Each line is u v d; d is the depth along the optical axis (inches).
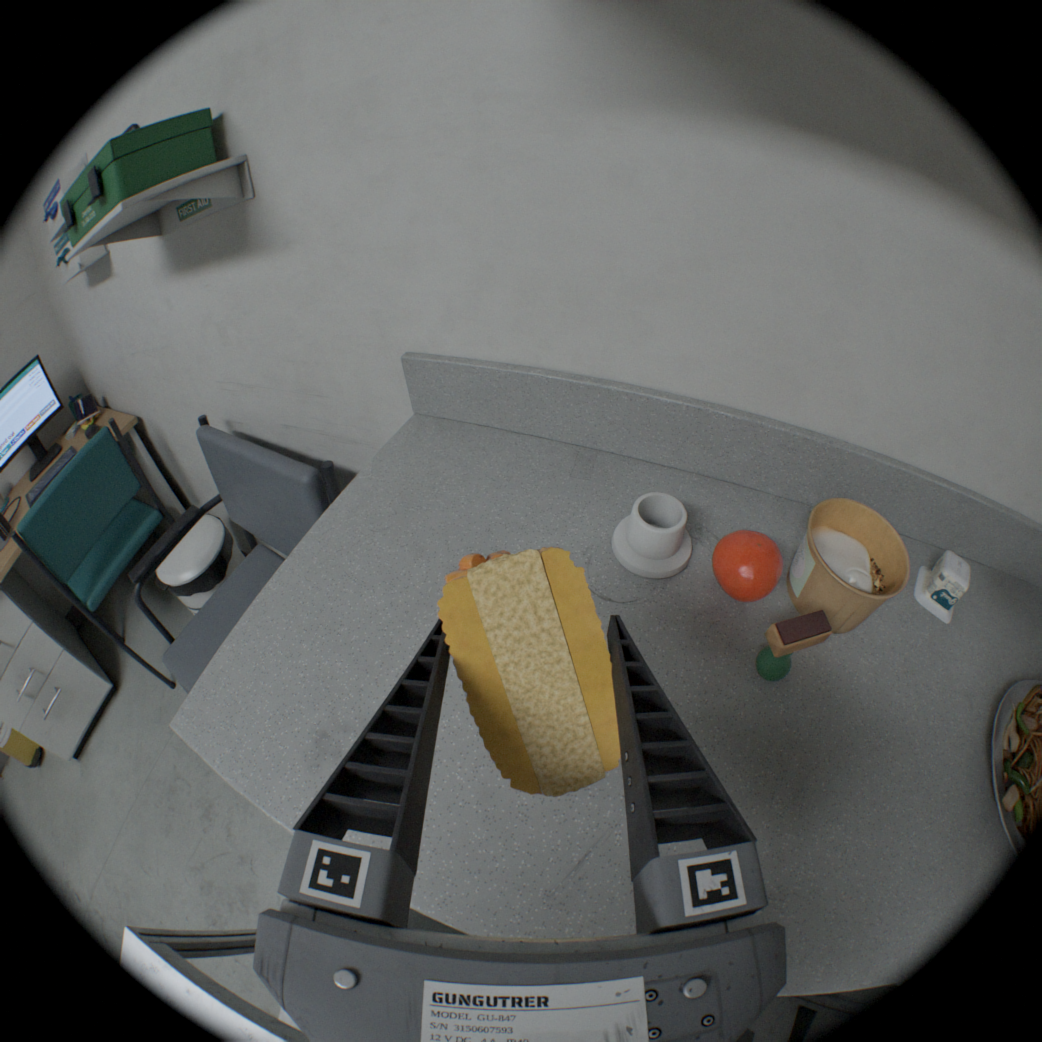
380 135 13.24
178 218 18.76
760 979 2.19
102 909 21.98
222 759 11.47
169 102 11.84
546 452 20.90
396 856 3.89
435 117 12.21
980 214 6.34
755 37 6.29
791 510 17.72
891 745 10.33
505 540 17.47
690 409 17.28
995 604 12.84
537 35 8.70
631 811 5.03
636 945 3.18
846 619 12.71
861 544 14.21
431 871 9.60
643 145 11.02
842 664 12.73
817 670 12.75
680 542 15.68
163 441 45.34
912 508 15.07
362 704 13.12
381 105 12.11
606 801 10.85
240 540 56.40
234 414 32.94
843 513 14.42
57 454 39.89
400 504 19.09
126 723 43.05
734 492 18.61
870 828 8.66
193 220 18.66
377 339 21.76
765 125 8.74
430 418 23.35
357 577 16.57
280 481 26.38
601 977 2.50
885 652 12.69
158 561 31.04
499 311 18.19
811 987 5.46
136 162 10.07
